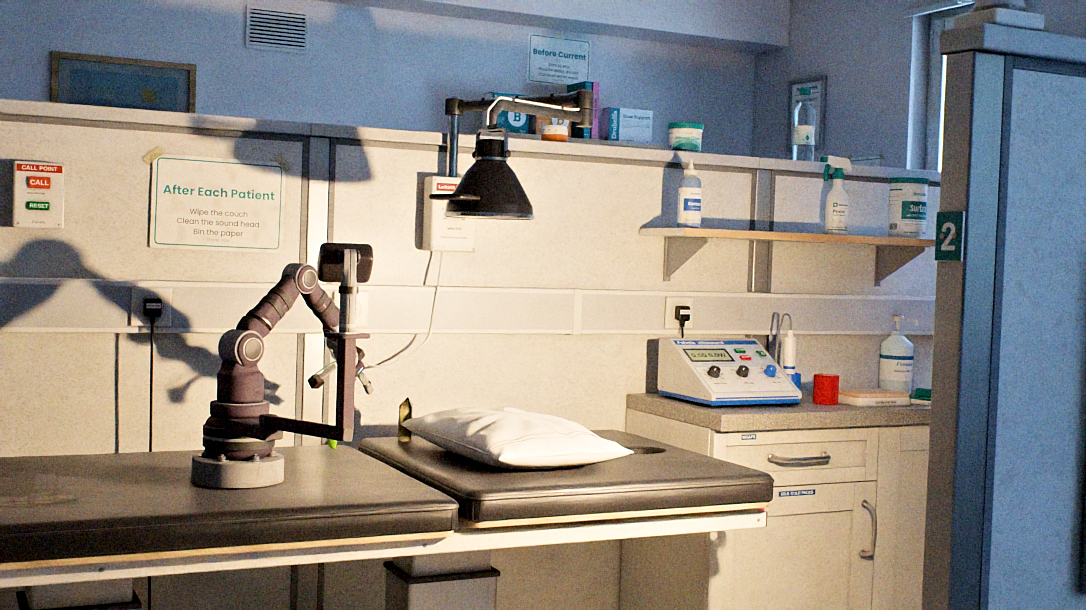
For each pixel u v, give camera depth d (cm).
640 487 245.7
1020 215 152.3
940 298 151.6
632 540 329.8
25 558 197.1
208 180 283.2
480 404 315.7
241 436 232.5
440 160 308.0
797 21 547.8
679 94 558.5
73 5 446.9
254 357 236.2
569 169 323.6
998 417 152.2
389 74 499.3
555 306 318.0
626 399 334.2
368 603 305.2
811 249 358.6
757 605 305.7
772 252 352.4
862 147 508.6
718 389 306.9
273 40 477.6
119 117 273.3
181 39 463.7
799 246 356.7
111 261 275.5
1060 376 156.5
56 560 199.6
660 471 257.9
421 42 504.5
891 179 356.1
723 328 340.6
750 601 304.7
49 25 443.7
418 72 504.6
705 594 299.3
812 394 346.1
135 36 456.6
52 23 444.1
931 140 482.7
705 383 307.8
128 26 455.4
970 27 148.0
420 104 505.6
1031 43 149.6
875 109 502.0
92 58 448.9
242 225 287.0
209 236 283.9
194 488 231.0
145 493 224.8
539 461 247.2
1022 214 152.4
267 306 240.5
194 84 464.9
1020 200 152.2
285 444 294.4
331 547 221.9
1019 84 151.2
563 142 320.8
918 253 353.3
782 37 551.2
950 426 149.9
